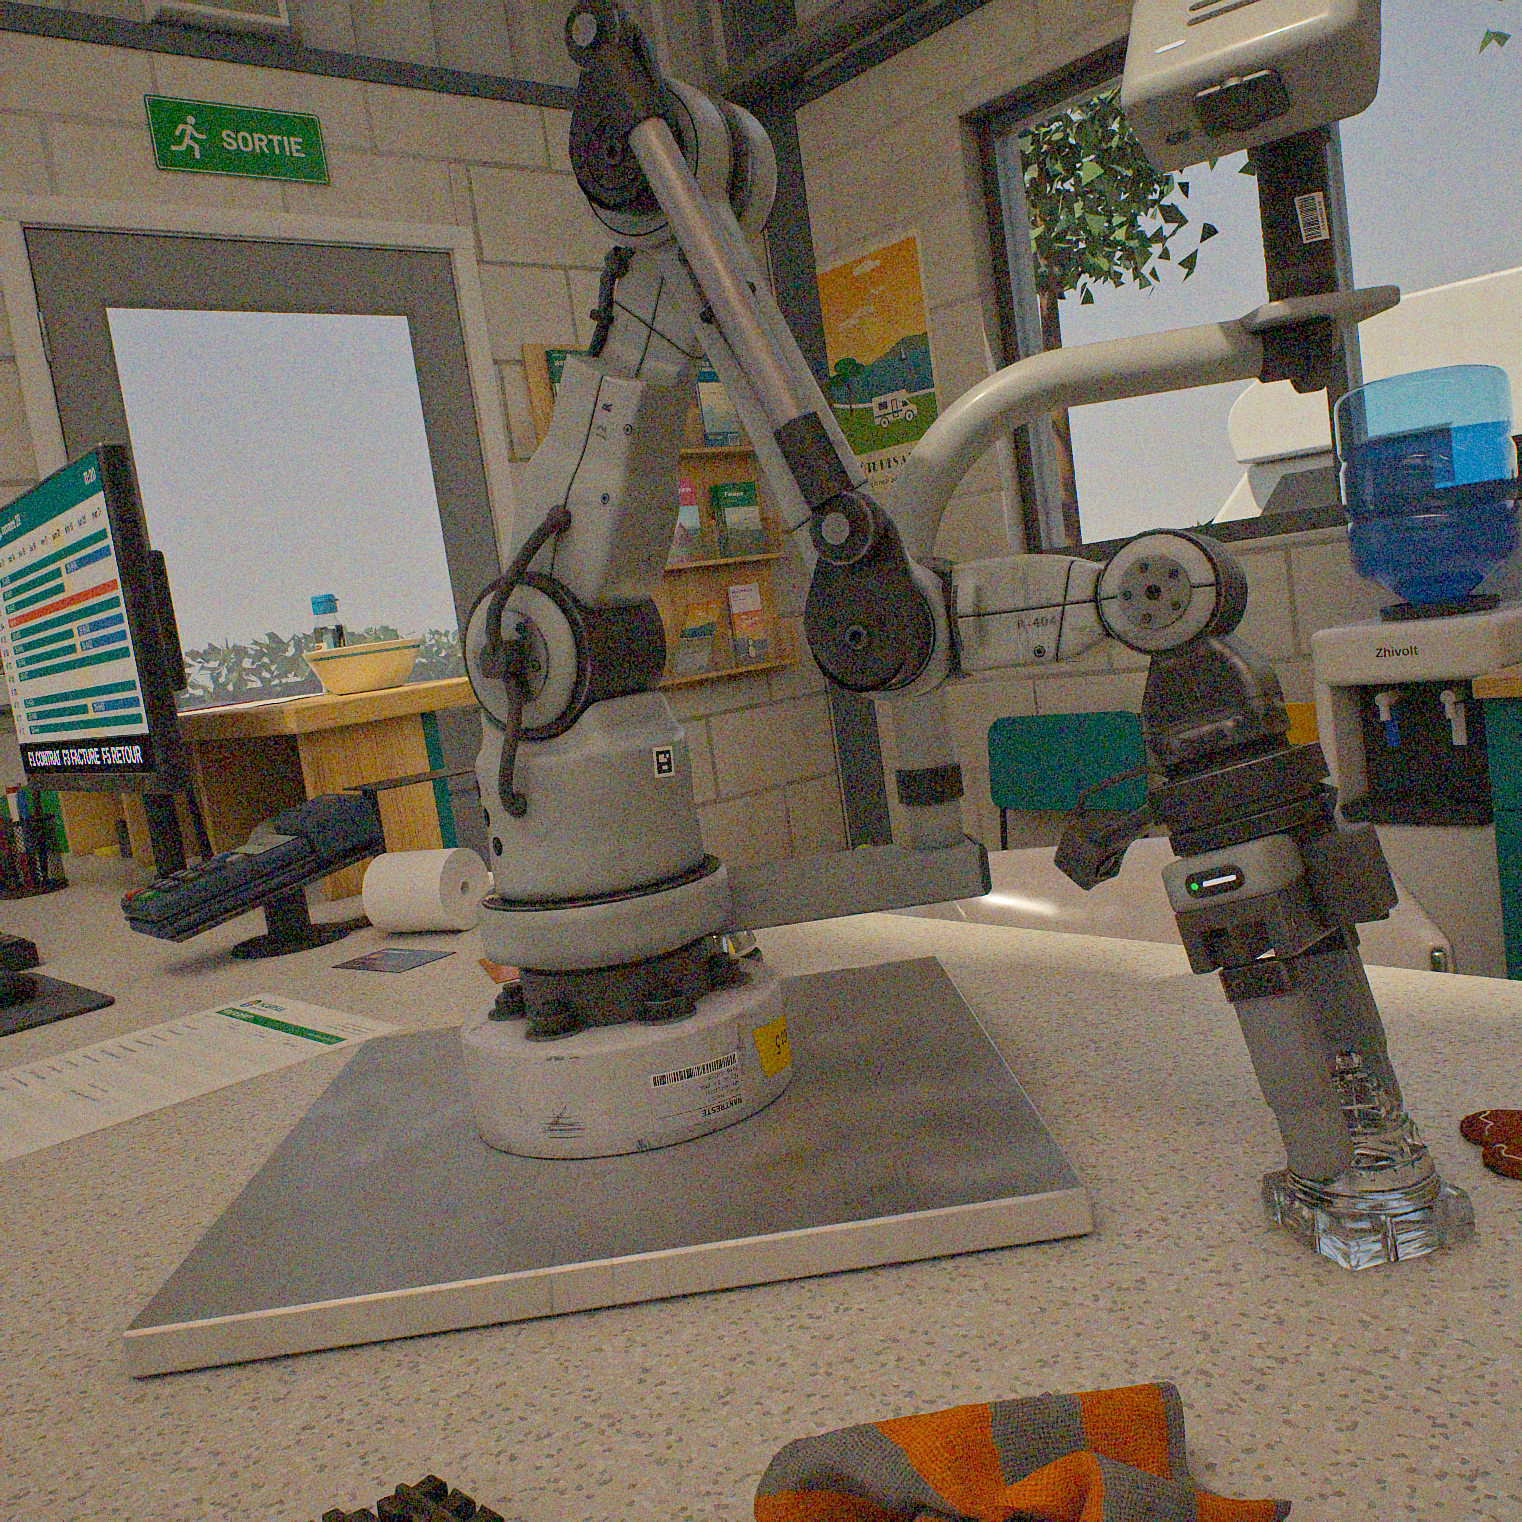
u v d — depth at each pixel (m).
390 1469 0.398
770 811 3.749
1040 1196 0.474
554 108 3.337
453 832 1.490
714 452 3.545
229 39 2.839
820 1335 0.438
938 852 0.639
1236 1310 0.418
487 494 3.219
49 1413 0.458
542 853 0.579
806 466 0.474
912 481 0.627
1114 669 3.148
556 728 0.587
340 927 1.224
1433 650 2.242
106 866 1.989
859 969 0.793
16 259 2.577
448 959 1.058
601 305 0.580
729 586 3.630
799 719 3.818
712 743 3.627
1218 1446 0.356
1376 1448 0.347
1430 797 2.360
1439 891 2.305
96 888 1.764
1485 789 2.325
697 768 3.594
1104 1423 0.333
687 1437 0.393
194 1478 0.408
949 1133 0.538
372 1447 0.411
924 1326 0.434
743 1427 0.394
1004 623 0.487
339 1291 0.476
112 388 2.696
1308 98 0.538
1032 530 3.336
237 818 1.663
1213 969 0.440
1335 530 2.702
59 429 2.626
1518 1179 0.474
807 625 0.502
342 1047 0.849
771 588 3.738
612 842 0.577
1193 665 0.453
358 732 1.422
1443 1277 0.420
